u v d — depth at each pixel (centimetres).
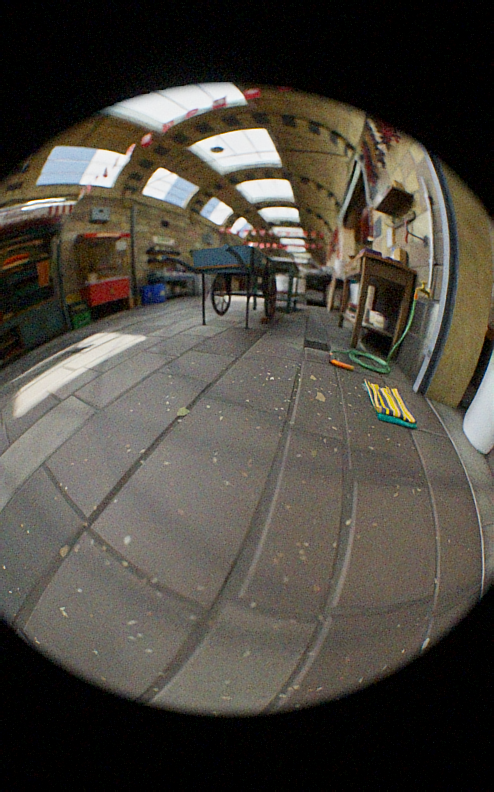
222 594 20.4
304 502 35.7
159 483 39.7
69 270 219.9
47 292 196.1
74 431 51.8
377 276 88.9
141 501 35.2
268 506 36.0
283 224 780.0
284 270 297.3
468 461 30.3
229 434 53.9
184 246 506.9
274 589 20.6
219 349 111.2
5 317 123.1
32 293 165.0
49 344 191.7
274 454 47.7
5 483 25.7
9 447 38.5
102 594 15.3
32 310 158.6
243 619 15.7
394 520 26.8
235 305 302.2
